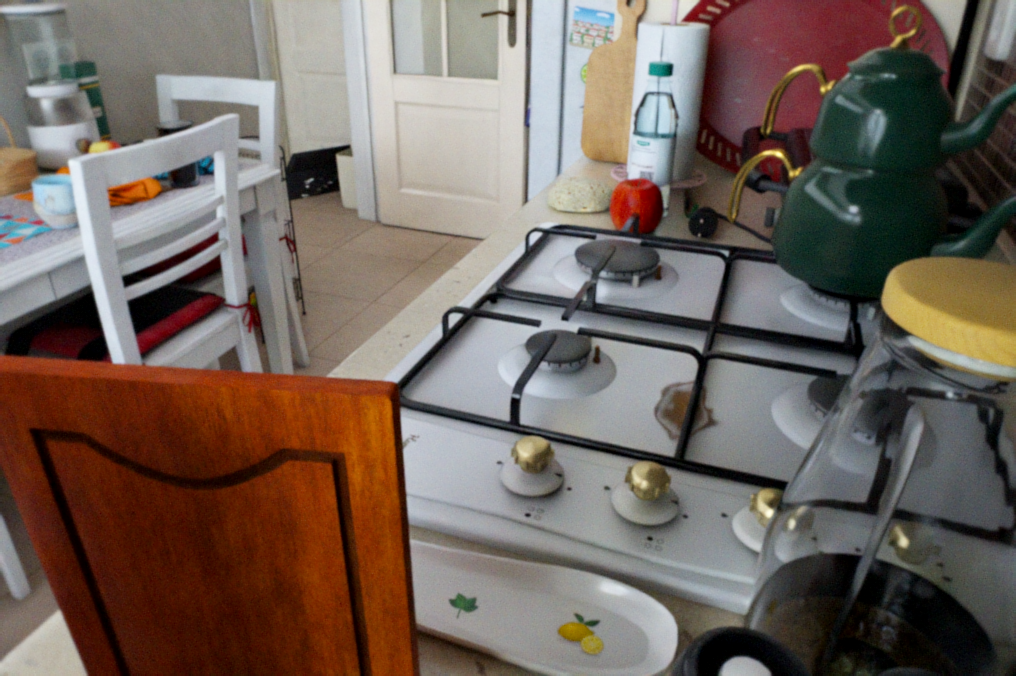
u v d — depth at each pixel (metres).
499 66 3.121
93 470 0.260
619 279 0.802
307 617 0.284
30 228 1.409
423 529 0.468
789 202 0.716
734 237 0.966
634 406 0.591
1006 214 0.617
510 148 3.265
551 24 1.369
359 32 3.337
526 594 0.415
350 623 0.283
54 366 0.246
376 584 0.271
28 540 1.686
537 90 1.434
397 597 0.274
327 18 4.087
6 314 1.264
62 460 0.259
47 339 1.559
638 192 0.940
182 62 2.308
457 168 3.412
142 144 1.336
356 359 0.664
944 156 0.644
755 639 0.237
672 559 0.427
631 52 1.237
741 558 0.428
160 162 1.380
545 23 1.372
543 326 0.718
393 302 2.887
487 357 0.661
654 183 0.962
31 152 1.676
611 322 0.727
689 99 1.066
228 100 2.085
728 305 0.766
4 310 1.259
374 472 0.246
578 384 0.611
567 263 0.849
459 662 0.379
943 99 0.627
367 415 0.236
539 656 0.377
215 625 0.293
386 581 0.270
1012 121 0.870
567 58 1.386
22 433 0.255
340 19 4.063
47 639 0.385
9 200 1.582
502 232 0.973
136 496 0.264
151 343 1.570
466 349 0.674
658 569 0.425
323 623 0.285
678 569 0.425
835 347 0.663
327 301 2.890
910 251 0.656
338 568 0.270
